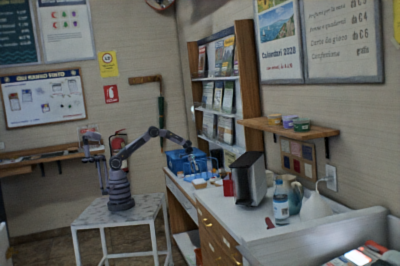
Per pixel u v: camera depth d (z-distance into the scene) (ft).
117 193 9.511
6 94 13.682
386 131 4.916
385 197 5.096
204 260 8.055
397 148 4.774
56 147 14.250
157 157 15.274
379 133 5.043
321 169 6.491
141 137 9.679
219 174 10.708
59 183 14.448
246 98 8.368
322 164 6.441
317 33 6.032
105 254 10.943
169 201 12.498
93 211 9.708
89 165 14.657
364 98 5.230
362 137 5.377
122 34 14.511
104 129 14.670
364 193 5.498
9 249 6.932
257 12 7.973
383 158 5.034
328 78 5.879
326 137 6.165
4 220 14.081
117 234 14.198
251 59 8.314
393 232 4.944
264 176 7.145
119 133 14.822
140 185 15.210
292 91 7.074
